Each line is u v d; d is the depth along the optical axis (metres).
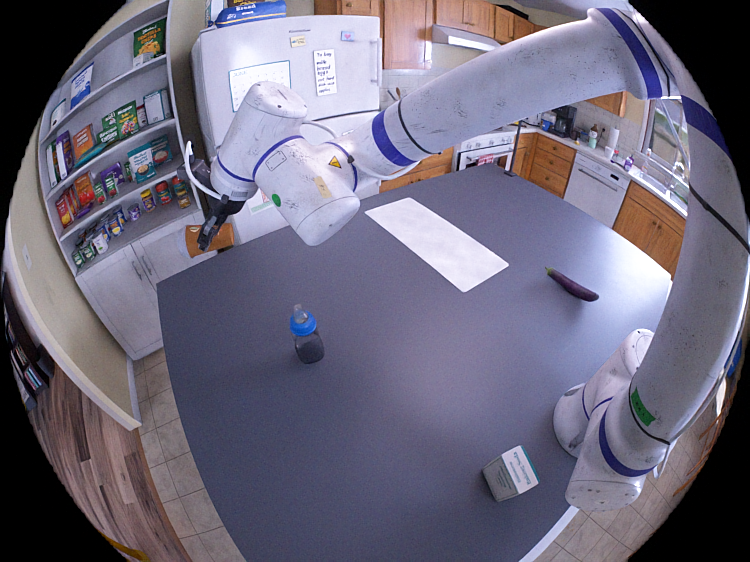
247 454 0.536
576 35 0.175
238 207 0.503
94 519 0.445
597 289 0.903
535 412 0.603
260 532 0.407
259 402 0.633
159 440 1.206
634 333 0.415
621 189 1.995
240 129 0.364
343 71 1.047
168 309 0.834
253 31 0.733
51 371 1.227
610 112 2.086
